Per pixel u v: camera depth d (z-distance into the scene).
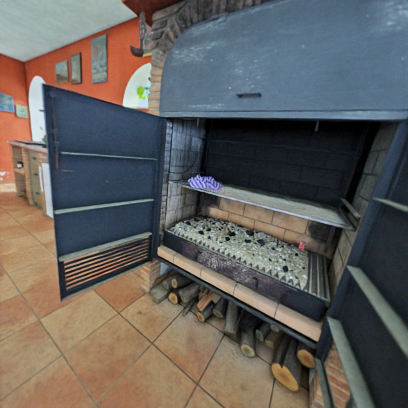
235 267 1.007
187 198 1.515
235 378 0.944
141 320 1.190
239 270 0.996
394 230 0.506
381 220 0.571
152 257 1.243
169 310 1.290
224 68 0.807
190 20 0.879
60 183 0.767
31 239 1.921
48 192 2.315
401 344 0.357
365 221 0.647
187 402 0.831
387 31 0.535
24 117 3.708
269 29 0.693
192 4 0.868
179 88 0.948
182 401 0.832
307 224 1.216
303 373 1.006
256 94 0.722
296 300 0.856
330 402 0.623
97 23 2.076
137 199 1.065
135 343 1.048
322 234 1.175
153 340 1.077
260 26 0.708
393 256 0.488
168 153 1.199
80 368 0.903
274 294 0.910
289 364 0.919
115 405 0.792
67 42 2.588
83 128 0.778
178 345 1.067
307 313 0.838
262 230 1.383
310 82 0.650
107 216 0.956
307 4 0.623
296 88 0.675
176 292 1.345
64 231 0.824
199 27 0.841
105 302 1.288
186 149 1.348
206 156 1.532
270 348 1.118
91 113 0.786
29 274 1.451
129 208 1.041
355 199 1.012
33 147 2.317
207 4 0.823
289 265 0.974
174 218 1.432
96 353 0.975
